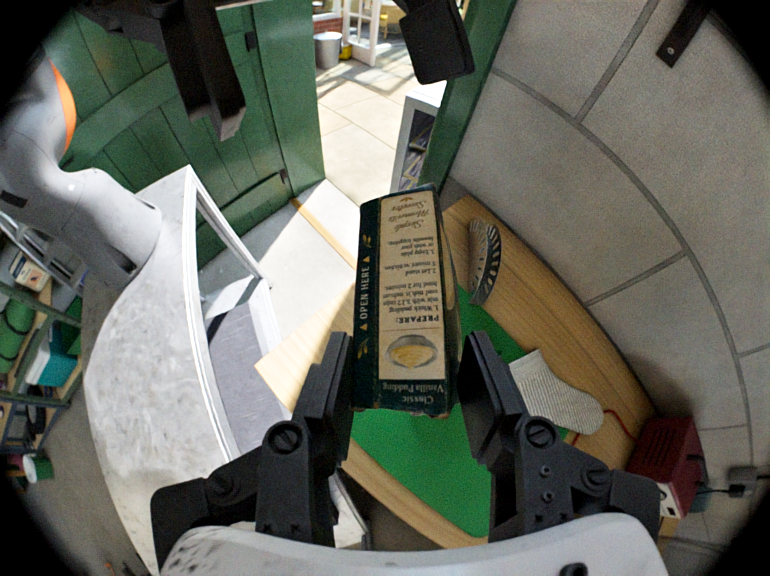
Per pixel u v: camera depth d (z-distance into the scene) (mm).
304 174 1386
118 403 268
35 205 103
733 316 127
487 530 228
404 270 86
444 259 89
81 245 232
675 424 222
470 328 336
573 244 330
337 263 1340
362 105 1976
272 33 573
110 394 269
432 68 86
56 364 581
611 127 180
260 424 786
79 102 211
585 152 228
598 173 232
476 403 74
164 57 356
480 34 198
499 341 334
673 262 197
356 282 93
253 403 812
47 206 128
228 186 1005
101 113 303
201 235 1053
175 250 399
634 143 168
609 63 129
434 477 257
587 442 287
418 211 93
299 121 1051
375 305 86
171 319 350
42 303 413
